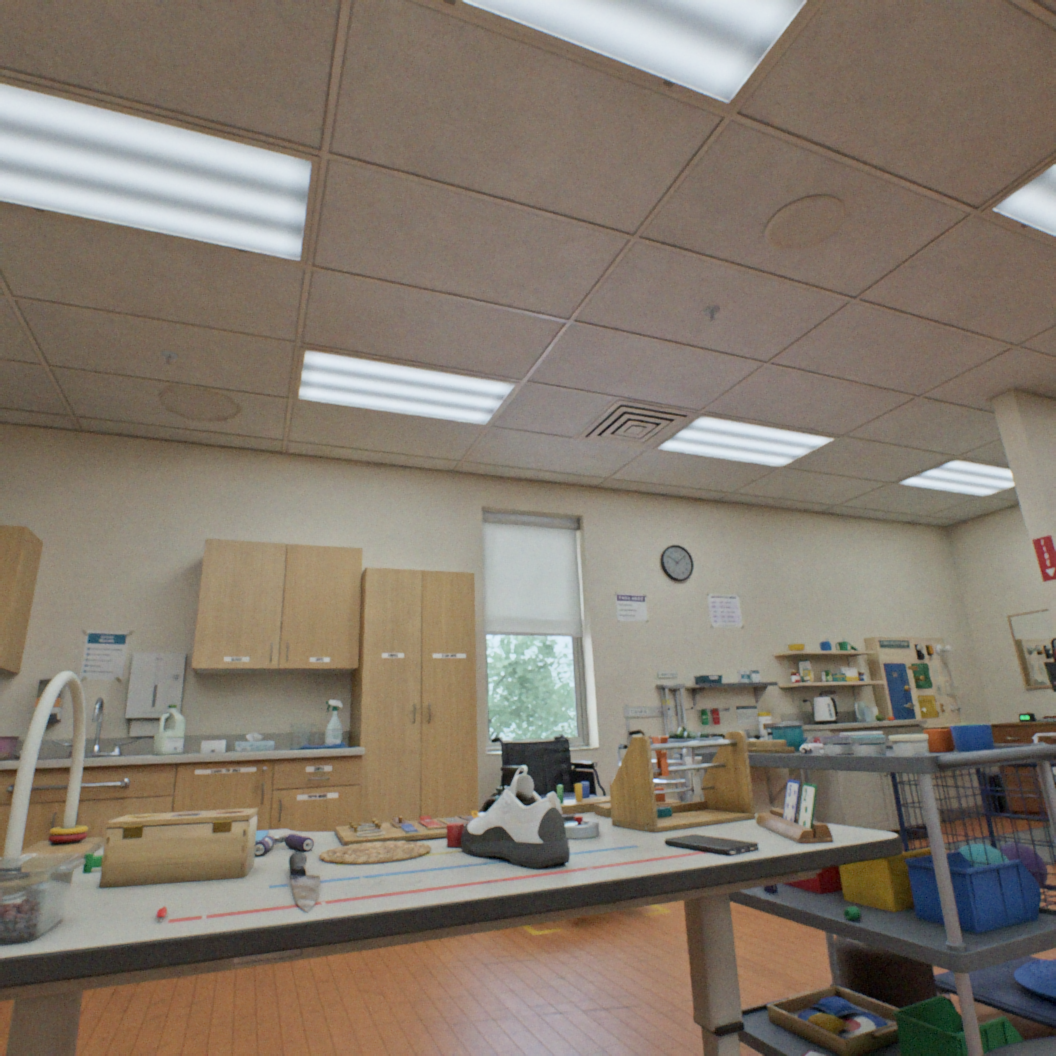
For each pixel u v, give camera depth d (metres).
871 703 5.906
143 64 1.891
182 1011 2.388
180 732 3.458
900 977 1.895
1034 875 2.117
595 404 4.053
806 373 3.773
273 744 3.849
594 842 1.236
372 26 1.822
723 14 1.823
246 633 3.827
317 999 2.471
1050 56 1.965
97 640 3.811
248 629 3.837
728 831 1.290
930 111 2.145
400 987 2.566
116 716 3.739
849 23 1.860
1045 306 3.221
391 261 2.753
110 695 3.757
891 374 3.827
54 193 2.319
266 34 1.829
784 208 2.539
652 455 4.853
